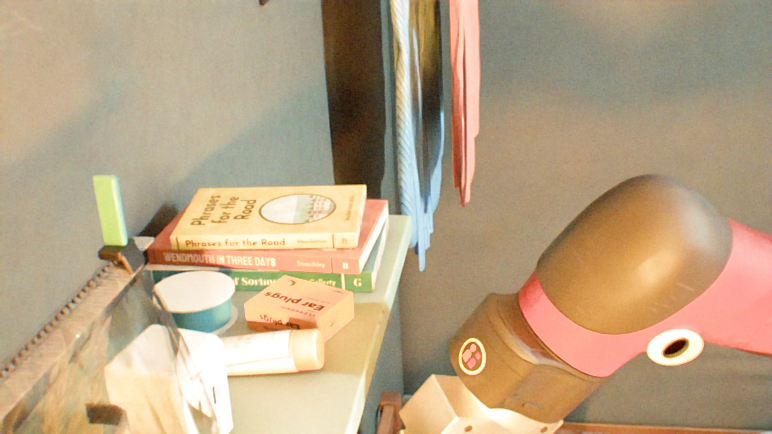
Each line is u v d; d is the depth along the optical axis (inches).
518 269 92.21
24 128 24.04
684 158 85.71
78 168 26.96
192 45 35.83
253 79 43.77
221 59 39.20
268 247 29.49
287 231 29.45
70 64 26.38
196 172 36.50
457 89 58.12
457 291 94.01
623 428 97.41
